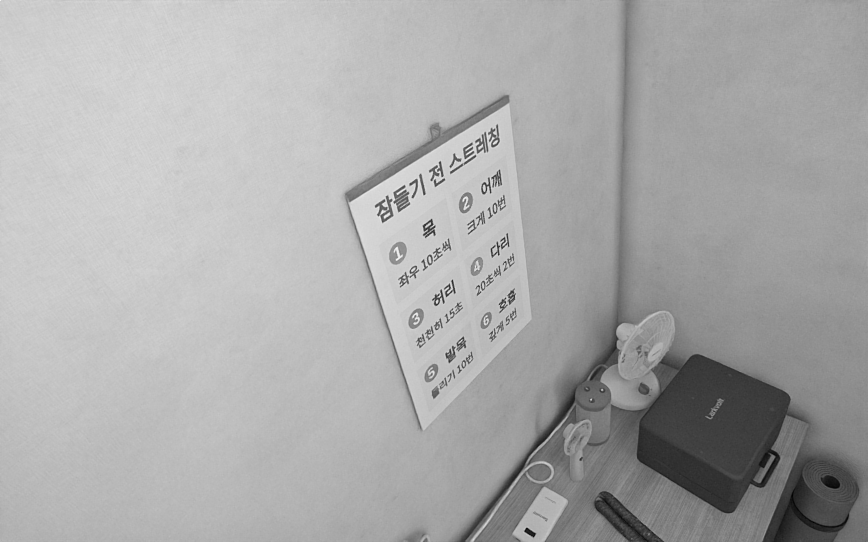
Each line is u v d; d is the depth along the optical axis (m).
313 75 0.573
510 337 1.066
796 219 1.036
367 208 0.682
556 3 0.859
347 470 0.819
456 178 0.795
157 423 0.558
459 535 1.183
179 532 0.621
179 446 0.586
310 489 0.769
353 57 0.604
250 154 0.547
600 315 1.417
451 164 0.777
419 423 0.928
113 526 0.556
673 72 1.040
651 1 0.995
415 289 0.801
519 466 1.317
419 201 0.750
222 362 0.596
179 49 0.467
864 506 1.305
